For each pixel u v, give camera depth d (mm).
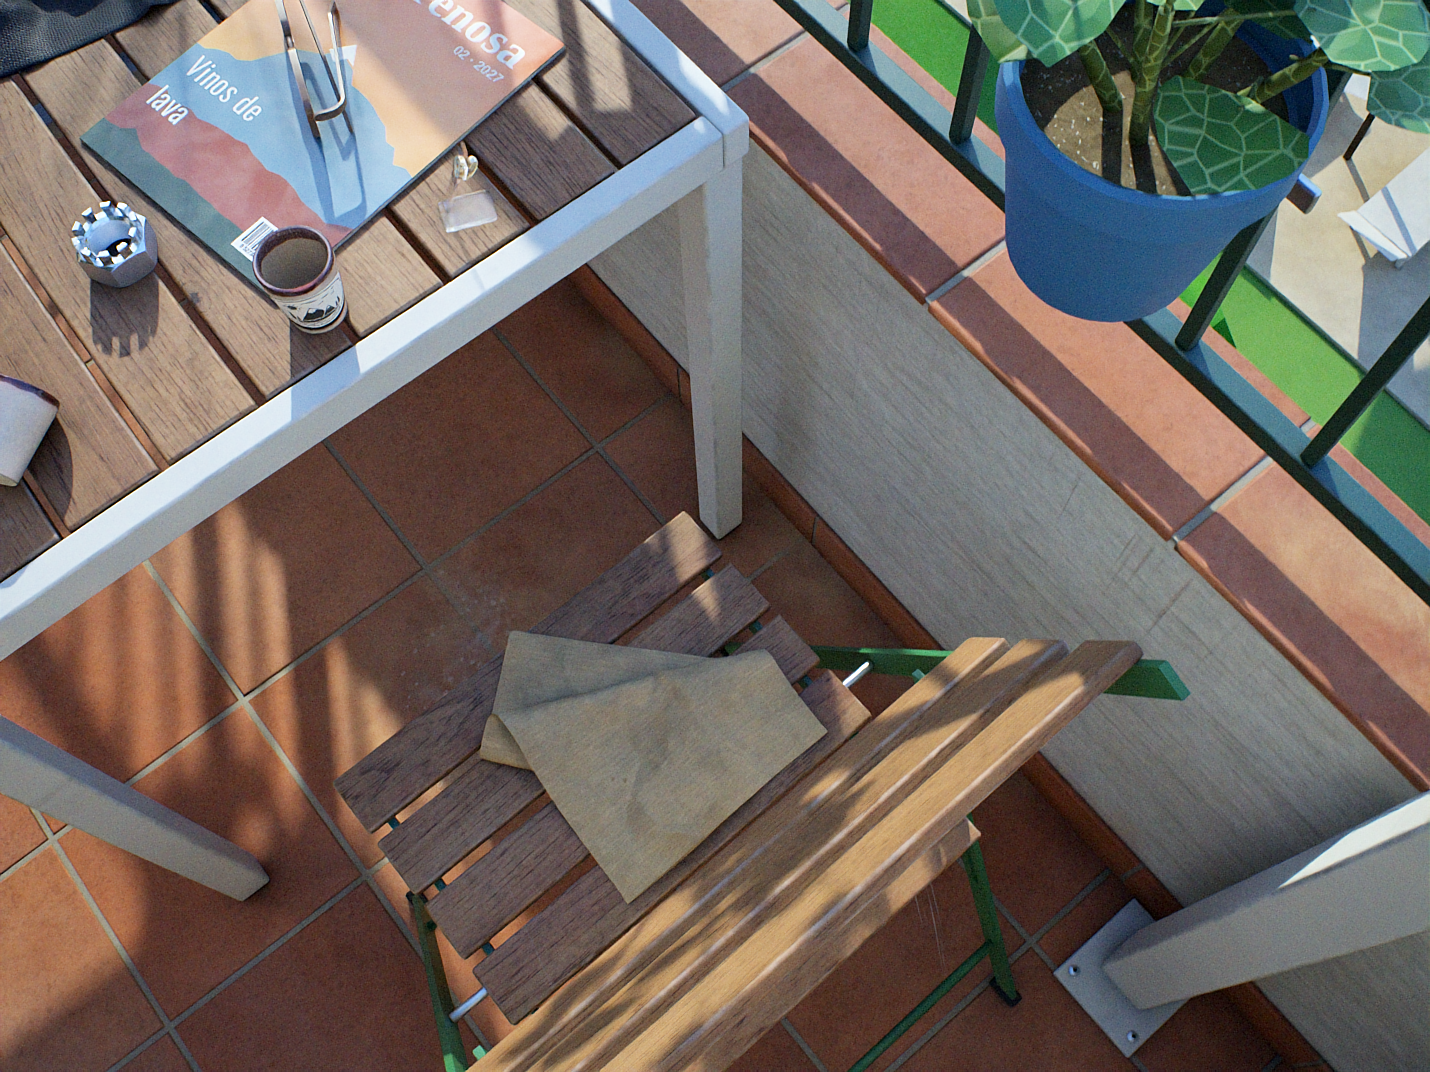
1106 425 984
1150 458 974
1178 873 1341
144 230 905
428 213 936
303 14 1001
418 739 1079
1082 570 1101
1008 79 630
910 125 1020
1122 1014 1412
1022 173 641
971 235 1048
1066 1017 1420
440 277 1778
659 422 1694
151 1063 1406
